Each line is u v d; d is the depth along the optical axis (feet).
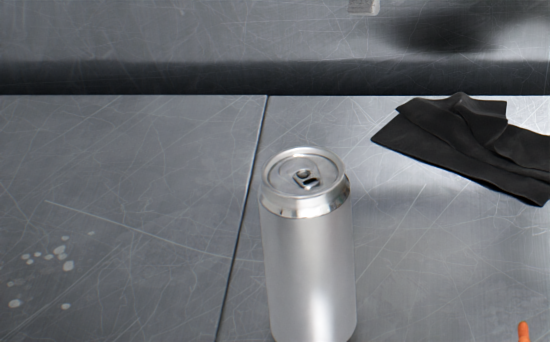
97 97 3.933
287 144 3.749
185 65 4.024
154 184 3.563
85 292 3.175
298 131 3.808
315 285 2.865
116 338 3.040
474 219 3.473
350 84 4.094
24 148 3.691
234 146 3.732
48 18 3.906
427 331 3.093
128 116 3.849
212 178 3.595
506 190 3.578
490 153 3.714
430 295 3.205
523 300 3.199
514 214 3.497
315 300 2.889
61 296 3.160
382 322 3.116
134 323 3.086
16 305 3.127
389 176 3.629
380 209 3.498
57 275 3.226
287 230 2.774
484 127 3.780
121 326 3.076
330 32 3.982
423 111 3.844
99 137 3.750
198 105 3.912
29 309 3.117
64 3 3.879
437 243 3.380
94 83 4.045
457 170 3.652
